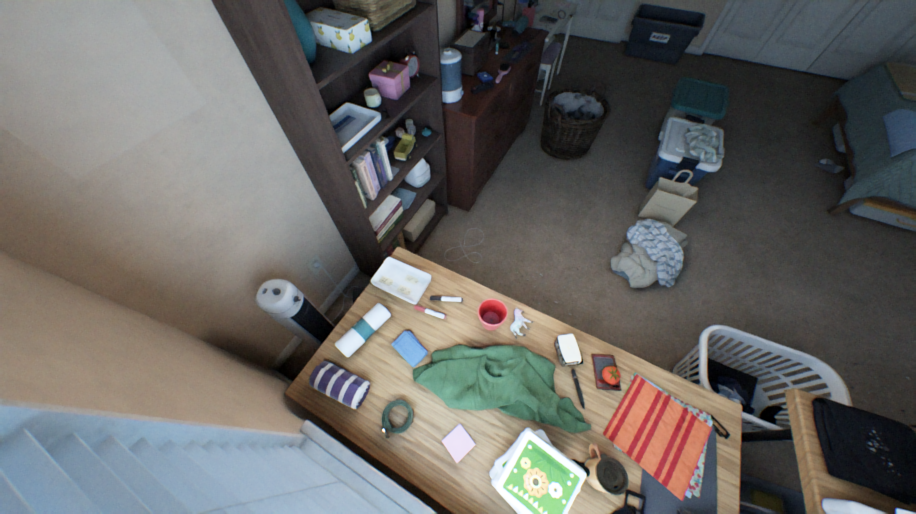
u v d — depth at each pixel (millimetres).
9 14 633
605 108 2659
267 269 1485
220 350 1349
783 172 2704
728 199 2539
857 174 2287
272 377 1542
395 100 1476
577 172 2747
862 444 949
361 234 1675
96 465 313
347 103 1421
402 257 1370
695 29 3395
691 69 3704
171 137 951
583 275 2167
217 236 1202
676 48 3620
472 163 2083
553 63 3282
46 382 355
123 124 845
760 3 3381
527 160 2846
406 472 937
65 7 689
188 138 991
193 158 1026
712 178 2677
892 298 2033
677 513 871
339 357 1132
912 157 1992
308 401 1051
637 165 2785
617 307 2030
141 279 1030
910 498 872
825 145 2894
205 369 866
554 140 2721
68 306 659
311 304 1445
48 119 729
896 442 951
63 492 265
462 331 1179
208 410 582
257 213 1318
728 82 3530
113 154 851
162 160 954
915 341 1876
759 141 2942
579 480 731
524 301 2065
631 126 3104
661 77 3614
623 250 2182
